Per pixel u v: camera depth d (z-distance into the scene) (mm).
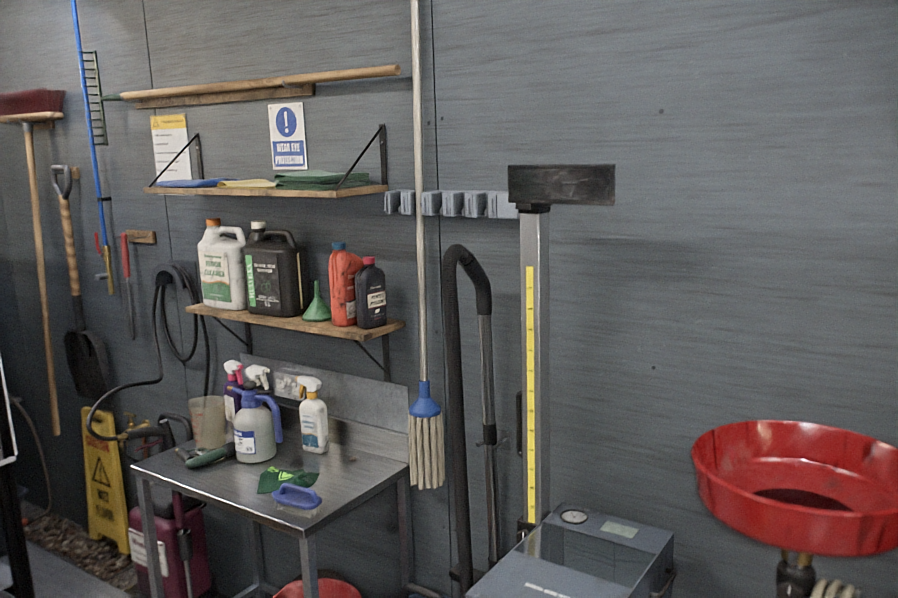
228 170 2503
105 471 3228
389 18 2015
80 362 3215
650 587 1618
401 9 1988
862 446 1435
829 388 1572
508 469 2090
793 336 1592
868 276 1489
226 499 2093
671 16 1603
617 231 1769
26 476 3846
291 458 2348
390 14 2011
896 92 1402
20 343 3591
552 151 1822
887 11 1385
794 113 1506
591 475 1942
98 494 3294
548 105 1804
